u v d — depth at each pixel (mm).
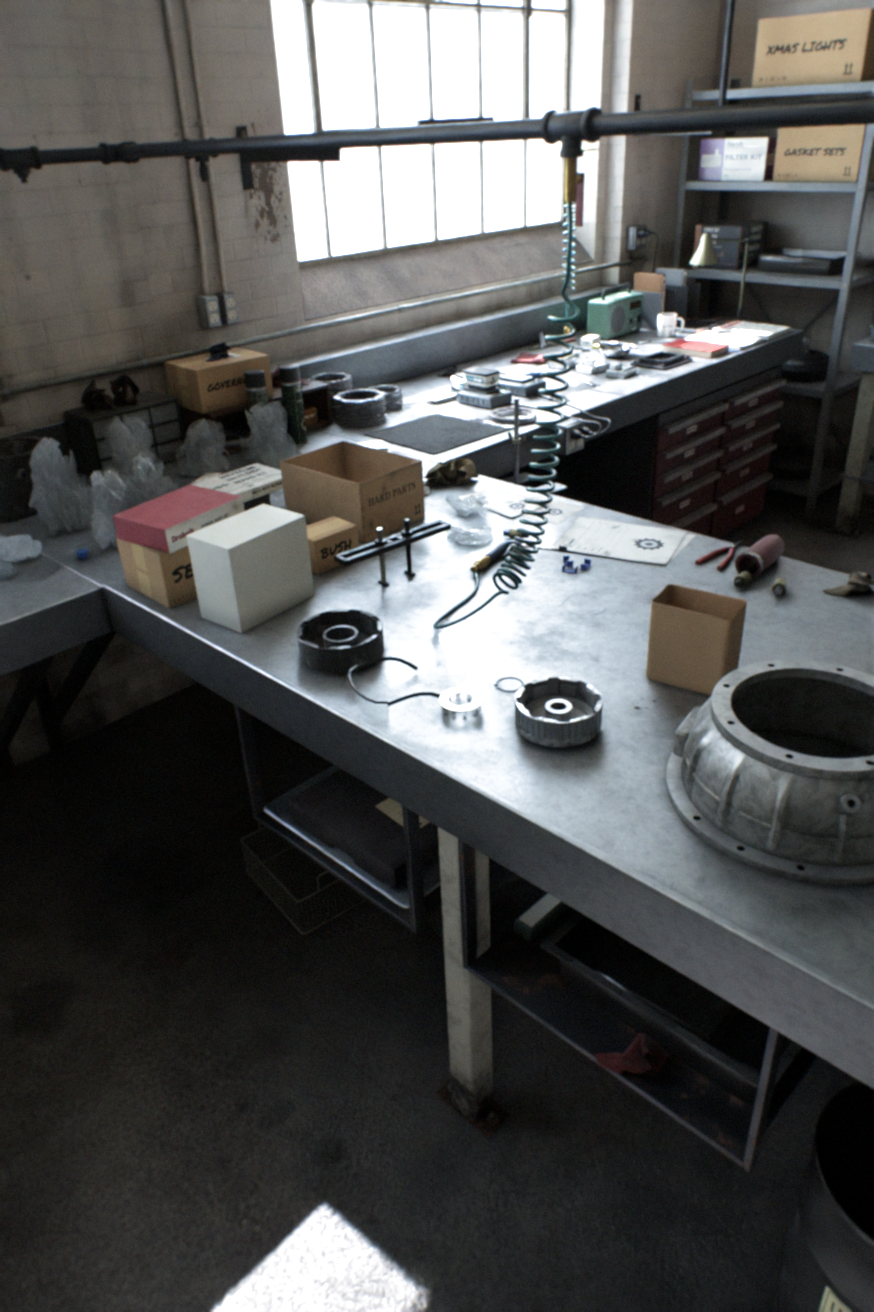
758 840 1298
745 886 1264
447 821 1547
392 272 3898
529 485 4856
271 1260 1742
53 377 2826
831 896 1242
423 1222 1792
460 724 1629
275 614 2018
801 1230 1482
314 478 2380
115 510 2625
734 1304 1648
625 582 2096
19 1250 1776
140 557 2074
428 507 2551
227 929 2469
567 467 4082
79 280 2791
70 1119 2008
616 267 4662
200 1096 2044
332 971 2332
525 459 3178
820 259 4407
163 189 2988
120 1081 2084
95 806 2943
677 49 4446
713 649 1629
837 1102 1495
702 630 1625
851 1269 1355
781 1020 1188
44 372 2802
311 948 2400
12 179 2576
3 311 2666
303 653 1805
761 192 4818
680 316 4625
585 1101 1999
